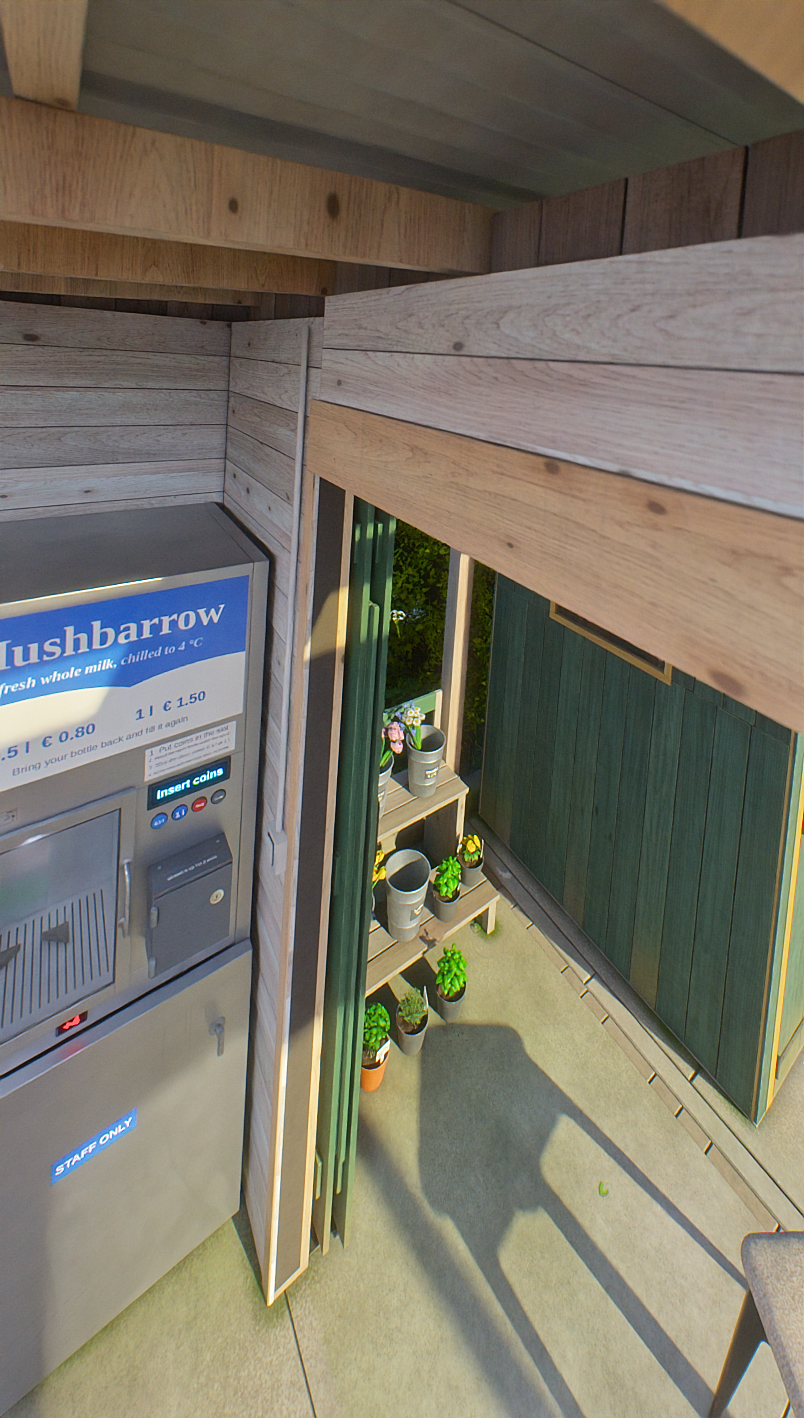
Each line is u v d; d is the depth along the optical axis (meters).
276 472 1.457
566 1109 1.757
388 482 0.966
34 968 1.261
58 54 0.434
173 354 1.761
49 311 1.558
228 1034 1.381
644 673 2.113
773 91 0.558
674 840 1.997
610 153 0.751
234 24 0.457
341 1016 1.399
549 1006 2.038
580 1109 1.760
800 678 0.433
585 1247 1.483
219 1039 1.323
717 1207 1.572
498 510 0.728
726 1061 1.829
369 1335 1.327
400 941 2.079
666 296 0.540
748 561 0.467
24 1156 1.131
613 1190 1.590
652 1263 1.465
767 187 0.542
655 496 0.540
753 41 0.200
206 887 1.265
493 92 0.596
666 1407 1.261
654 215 0.644
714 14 0.184
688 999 1.948
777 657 0.447
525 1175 1.608
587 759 2.324
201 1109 1.355
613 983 2.134
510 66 0.529
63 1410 1.209
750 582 0.465
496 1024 1.971
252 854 1.419
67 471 1.616
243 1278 1.396
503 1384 1.276
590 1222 1.528
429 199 0.804
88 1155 1.205
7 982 1.231
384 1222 1.502
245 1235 1.464
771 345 0.460
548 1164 1.633
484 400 0.763
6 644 1.071
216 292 1.785
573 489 0.625
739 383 0.480
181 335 1.771
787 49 0.204
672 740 2.012
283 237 0.679
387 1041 1.833
